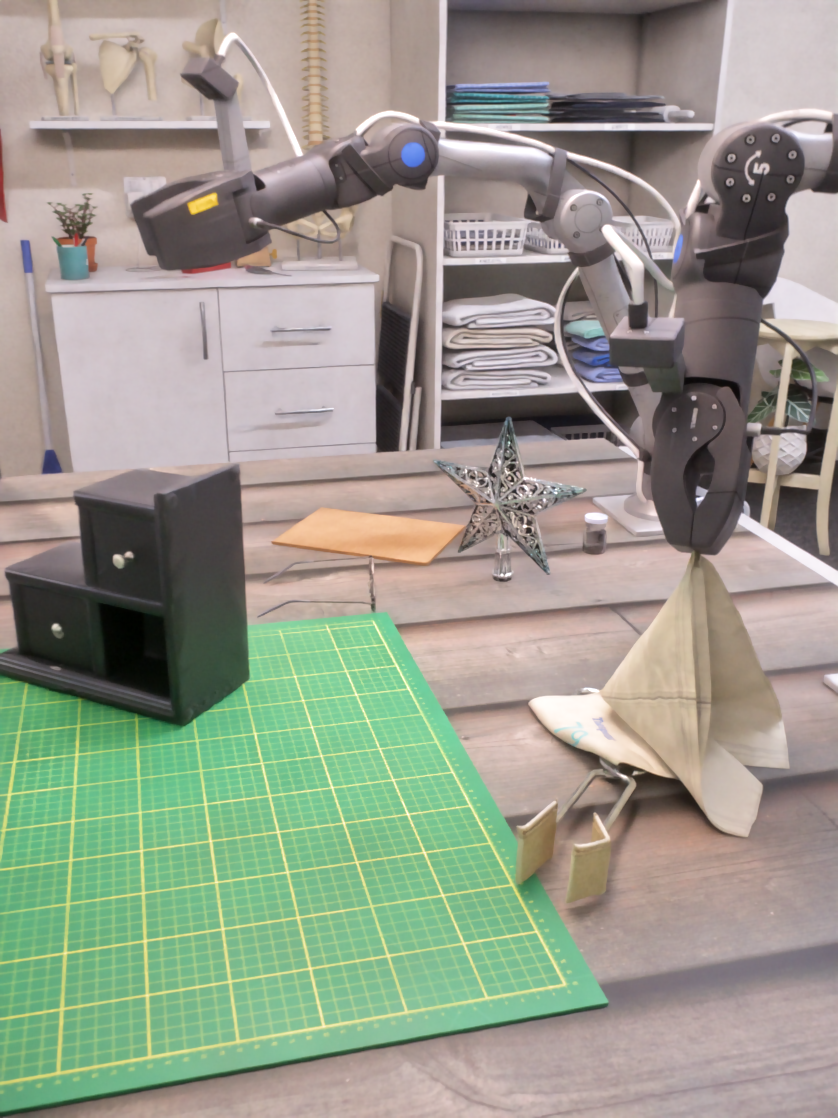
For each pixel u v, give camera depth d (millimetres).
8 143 3139
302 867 790
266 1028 649
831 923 738
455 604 1234
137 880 777
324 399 3220
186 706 974
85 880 777
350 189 1198
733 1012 664
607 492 1613
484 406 3750
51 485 1650
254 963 699
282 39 3196
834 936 726
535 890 766
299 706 1011
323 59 3102
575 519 1502
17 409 3436
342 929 729
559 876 785
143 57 3027
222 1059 627
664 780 900
